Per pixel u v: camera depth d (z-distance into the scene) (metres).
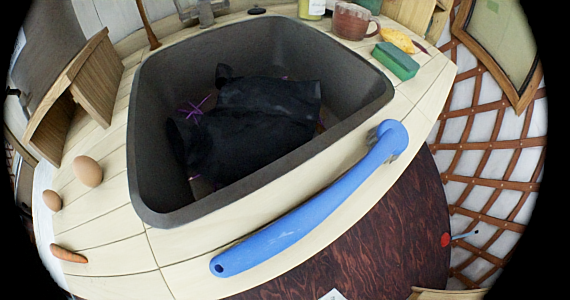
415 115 0.207
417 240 0.684
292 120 0.396
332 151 0.177
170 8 0.357
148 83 0.323
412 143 0.178
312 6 0.364
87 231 0.089
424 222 0.752
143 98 0.268
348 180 0.124
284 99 0.423
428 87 0.253
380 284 0.555
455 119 0.804
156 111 0.318
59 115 0.162
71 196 0.110
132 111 0.215
